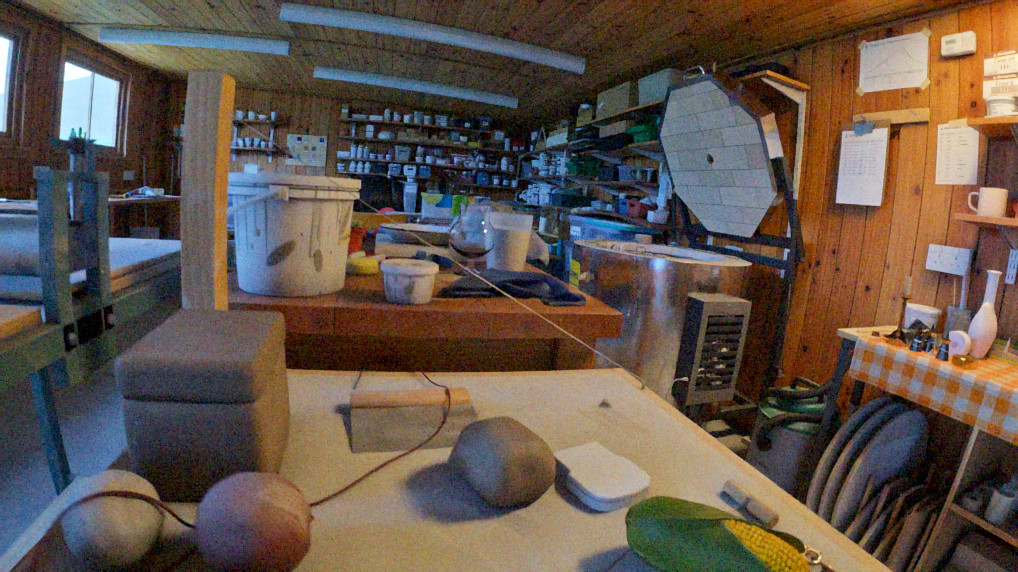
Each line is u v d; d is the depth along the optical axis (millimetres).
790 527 343
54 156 2450
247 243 644
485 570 294
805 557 299
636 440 509
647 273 1652
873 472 1058
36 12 1964
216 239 469
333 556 286
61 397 1546
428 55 2959
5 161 1980
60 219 392
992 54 910
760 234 1956
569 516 365
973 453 777
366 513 341
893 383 959
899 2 1197
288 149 4609
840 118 1594
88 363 451
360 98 4682
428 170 4849
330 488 366
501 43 2471
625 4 1810
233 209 606
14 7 1795
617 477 404
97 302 474
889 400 1179
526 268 1193
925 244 1251
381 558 293
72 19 2160
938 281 1202
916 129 1270
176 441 294
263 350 342
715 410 1780
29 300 414
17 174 2103
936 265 1186
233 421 309
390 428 480
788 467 1377
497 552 314
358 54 3050
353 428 467
